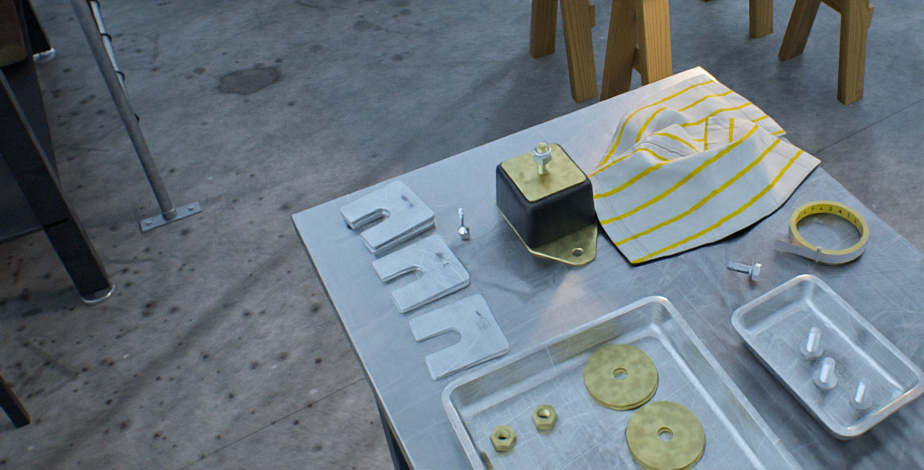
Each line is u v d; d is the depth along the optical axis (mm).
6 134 1706
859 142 2429
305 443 1748
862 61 2510
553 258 936
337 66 2713
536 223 925
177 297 2029
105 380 1861
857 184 2302
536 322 875
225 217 2223
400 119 2516
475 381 786
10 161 1738
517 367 803
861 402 788
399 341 858
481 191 1017
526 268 928
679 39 2814
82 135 2470
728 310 885
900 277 916
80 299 2026
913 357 841
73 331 1958
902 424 787
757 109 1125
